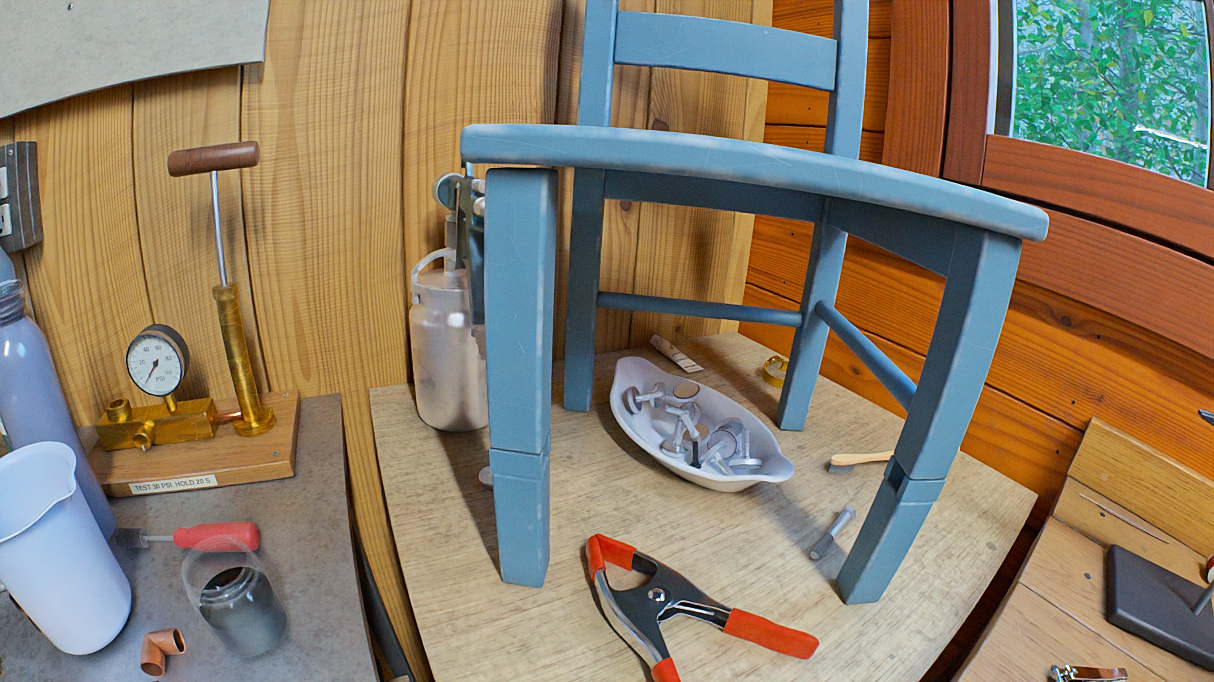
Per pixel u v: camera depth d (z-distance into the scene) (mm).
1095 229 298
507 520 272
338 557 290
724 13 595
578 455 451
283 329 461
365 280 495
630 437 442
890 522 249
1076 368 343
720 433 442
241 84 352
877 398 593
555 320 638
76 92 223
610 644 255
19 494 136
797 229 688
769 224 737
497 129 187
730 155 181
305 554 285
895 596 280
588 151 186
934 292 502
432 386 446
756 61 390
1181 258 213
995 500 373
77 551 139
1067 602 195
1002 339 425
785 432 509
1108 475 291
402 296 525
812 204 429
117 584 170
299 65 375
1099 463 302
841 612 273
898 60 465
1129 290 271
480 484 396
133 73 257
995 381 436
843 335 381
